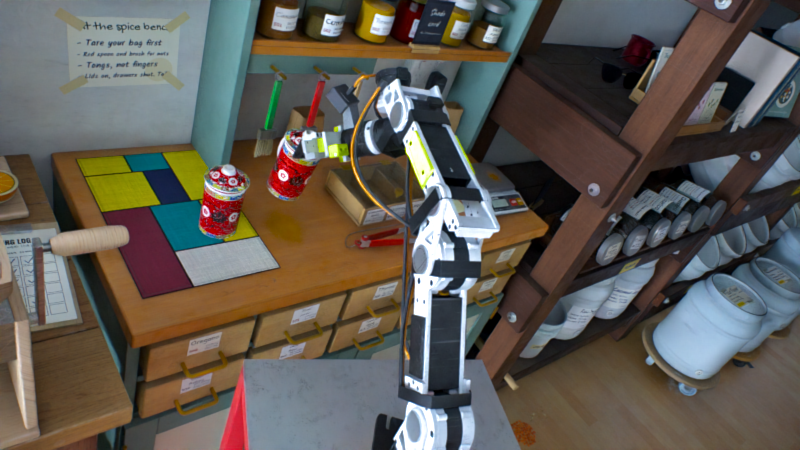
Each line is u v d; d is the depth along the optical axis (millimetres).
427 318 793
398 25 1339
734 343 2409
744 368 2945
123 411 800
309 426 909
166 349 971
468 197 775
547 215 1781
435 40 1356
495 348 1883
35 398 704
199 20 1156
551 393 2367
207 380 1104
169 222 1104
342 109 993
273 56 1130
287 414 913
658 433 2390
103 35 1067
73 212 1074
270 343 1177
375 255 1232
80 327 873
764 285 2688
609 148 1435
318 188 1353
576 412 2331
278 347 1178
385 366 1052
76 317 879
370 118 1631
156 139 1278
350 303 1228
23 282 896
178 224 1108
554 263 1656
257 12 1040
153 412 1071
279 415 907
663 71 1341
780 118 2082
